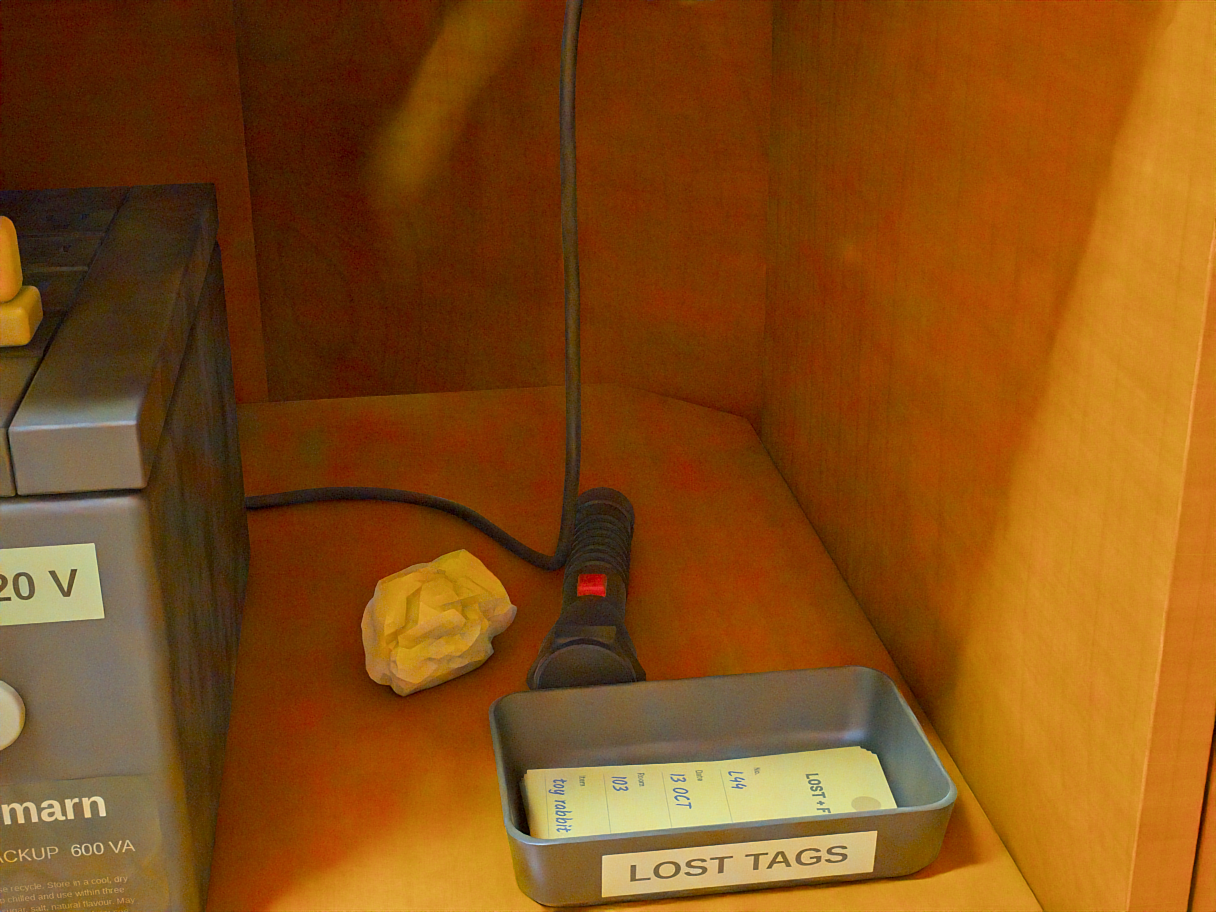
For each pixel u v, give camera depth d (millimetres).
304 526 782
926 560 616
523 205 1027
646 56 914
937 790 536
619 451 863
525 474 836
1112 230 442
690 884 517
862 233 671
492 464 849
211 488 598
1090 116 451
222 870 540
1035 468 505
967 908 519
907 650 646
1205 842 458
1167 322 414
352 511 797
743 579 728
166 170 1254
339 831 559
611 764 589
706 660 663
